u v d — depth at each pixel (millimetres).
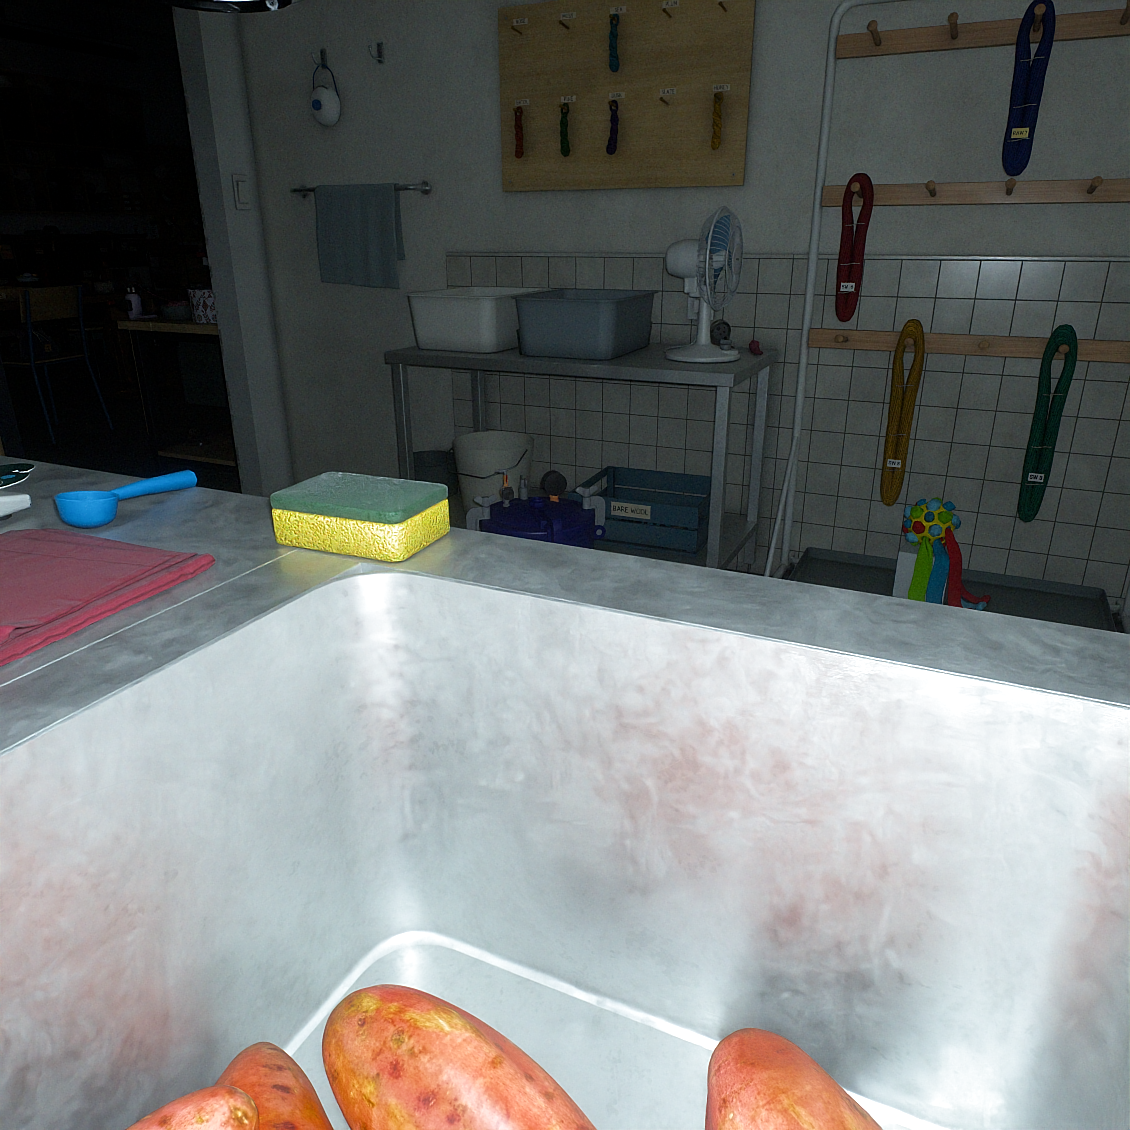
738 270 2329
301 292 3317
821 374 2577
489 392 3094
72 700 359
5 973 335
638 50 2489
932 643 403
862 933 435
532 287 2888
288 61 3013
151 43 9357
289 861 480
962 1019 425
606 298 2706
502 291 2856
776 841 440
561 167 2699
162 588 463
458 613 486
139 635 416
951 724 383
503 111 2721
